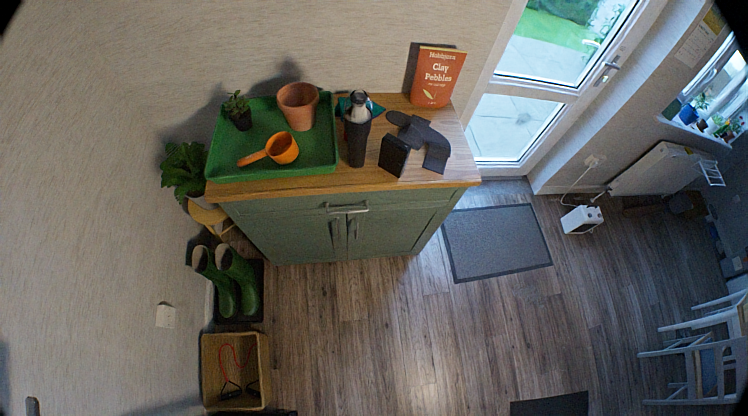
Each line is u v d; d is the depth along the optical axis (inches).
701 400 29.04
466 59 32.00
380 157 29.09
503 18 26.25
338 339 52.29
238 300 53.76
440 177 30.76
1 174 10.98
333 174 29.88
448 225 64.61
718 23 16.20
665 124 40.46
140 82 27.33
